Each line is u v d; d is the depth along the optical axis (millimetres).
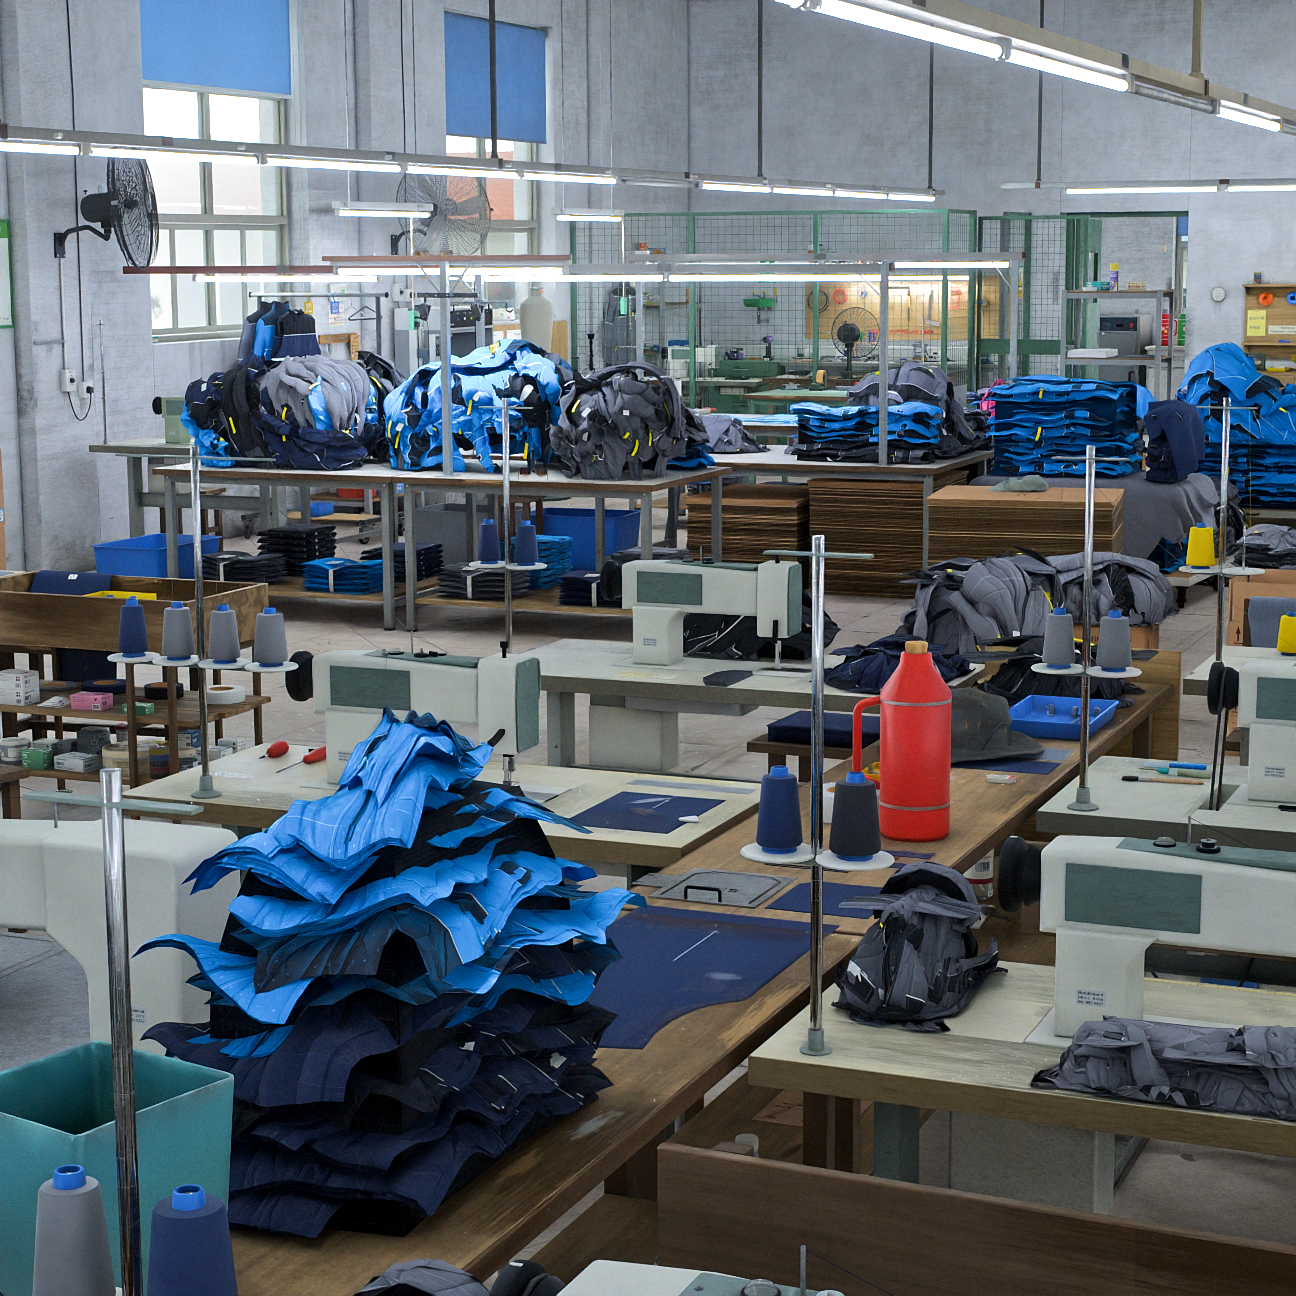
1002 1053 3264
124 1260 1814
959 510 11112
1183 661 10838
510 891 2821
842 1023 3395
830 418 12882
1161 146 20781
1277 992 3523
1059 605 8361
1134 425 12665
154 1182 2271
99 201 13508
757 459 13089
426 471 11939
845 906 3485
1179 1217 4634
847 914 3948
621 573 6348
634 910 3980
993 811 4664
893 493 12767
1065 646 4630
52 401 13770
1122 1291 2551
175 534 12288
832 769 5047
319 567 12079
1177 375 23658
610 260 20688
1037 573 8270
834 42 21756
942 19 4859
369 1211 2678
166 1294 1774
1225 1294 2504
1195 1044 3066
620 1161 2951
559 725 6420
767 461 12962
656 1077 3178
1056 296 21320
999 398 12735
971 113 21372
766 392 18149
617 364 20661
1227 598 12766
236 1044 2718
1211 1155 4949
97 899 3056
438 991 2661
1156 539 12332
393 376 12358
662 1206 2775
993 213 21427
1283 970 4787
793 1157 4130
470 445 12477
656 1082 3159
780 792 3220
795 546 13041
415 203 16392
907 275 21812
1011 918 5584
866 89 21706
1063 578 9237
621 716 6414
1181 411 12302
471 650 11262
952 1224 2624
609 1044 3310
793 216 22144
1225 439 6001
